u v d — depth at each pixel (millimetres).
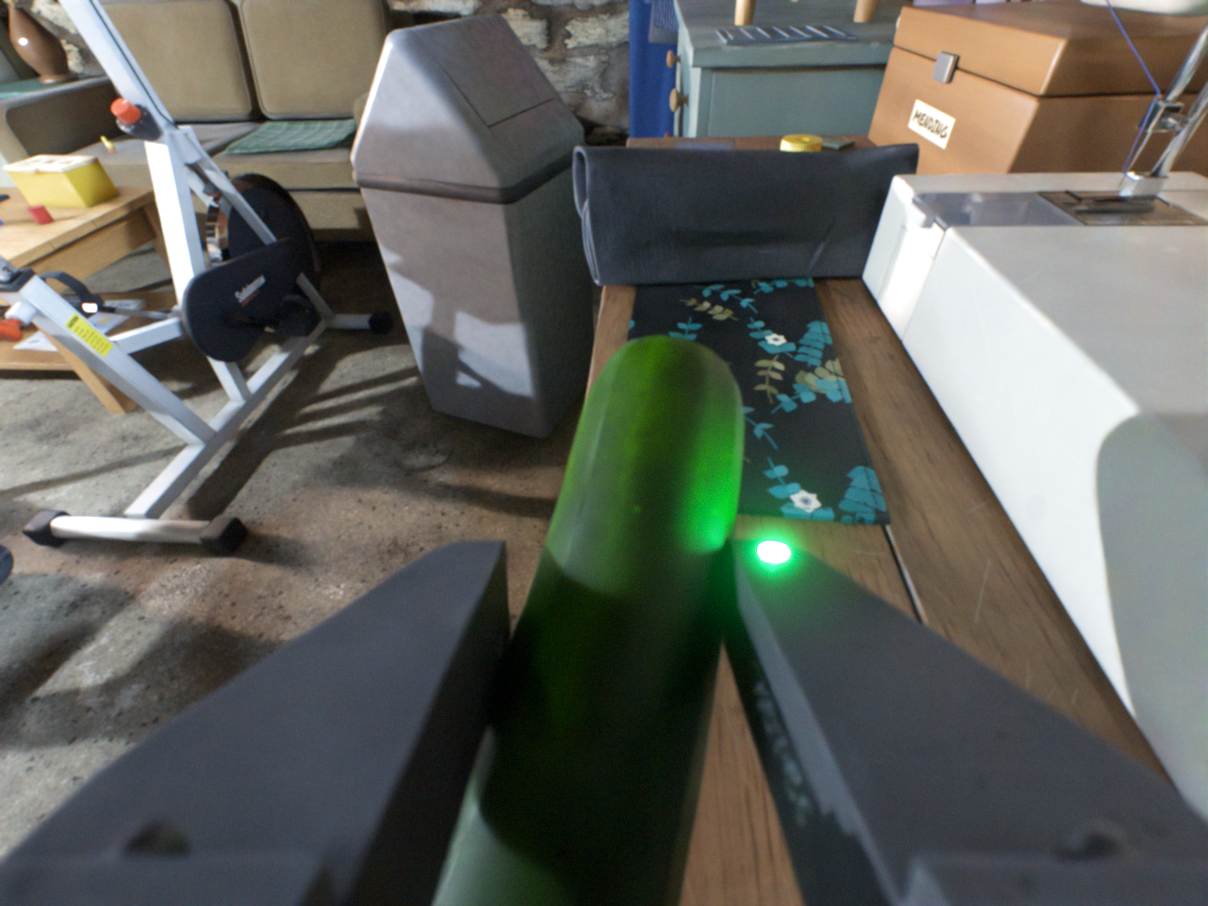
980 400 247
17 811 820
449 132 937
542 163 1047
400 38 874
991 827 51
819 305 367
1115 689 179
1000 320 235
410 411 1513
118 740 891
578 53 2376
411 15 2245
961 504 239
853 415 281
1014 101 425
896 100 607
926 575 213
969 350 257
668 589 101
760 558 104
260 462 1377
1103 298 219
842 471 251
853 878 53
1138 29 398
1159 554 160
